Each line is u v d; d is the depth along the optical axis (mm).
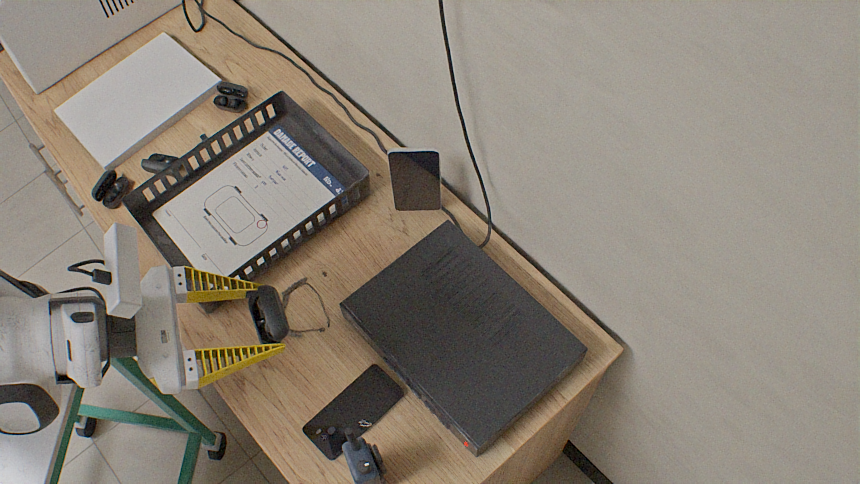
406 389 1062
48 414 725
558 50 796
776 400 870
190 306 1138
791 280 717
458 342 1043
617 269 997
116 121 1312
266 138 1293
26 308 675
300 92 1356
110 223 1223
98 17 1370
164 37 1421
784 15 529
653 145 769
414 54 1069
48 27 1300
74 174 1280
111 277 633
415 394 1031
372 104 1317
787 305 746
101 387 1835
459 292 1083
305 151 1275
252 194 1233
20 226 2101
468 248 1120
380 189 1239
